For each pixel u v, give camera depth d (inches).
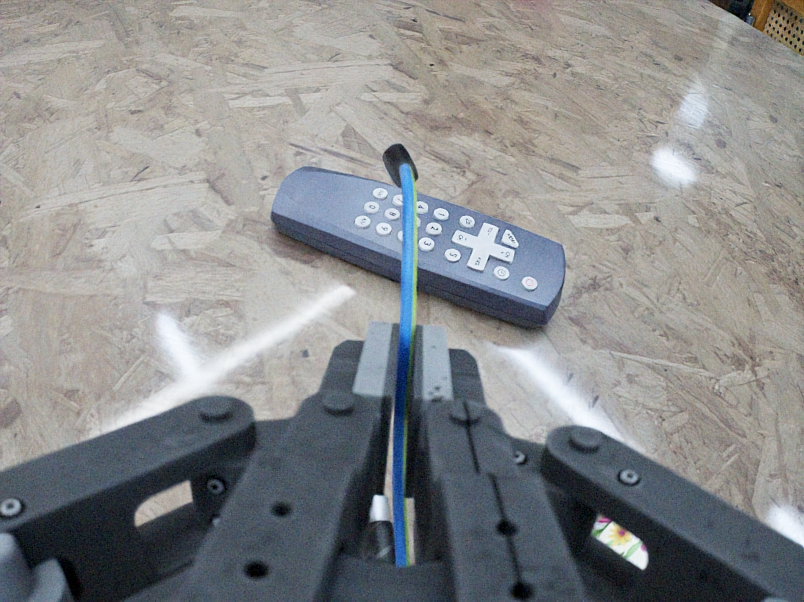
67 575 2.26
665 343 10.24
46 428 7.82
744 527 2.19
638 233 12.05
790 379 9.99
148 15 16.83
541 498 2.21
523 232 10.44
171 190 11.37
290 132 12.88
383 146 12.85
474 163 12.81
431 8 18.17
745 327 10.73
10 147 11.98
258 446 3.06
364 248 9.94
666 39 20.01
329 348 9.46
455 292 9.86
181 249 10.41
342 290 10.22
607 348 10.03
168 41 15.53
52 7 17.50
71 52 15.13
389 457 8.40
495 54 16.39
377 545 7.01
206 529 3.03
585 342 10.07
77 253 10.09
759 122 16.90
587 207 12.35
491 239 10.17
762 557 1.97
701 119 16.00
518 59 16.38
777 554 1.98
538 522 2.05
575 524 2.88
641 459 2.83
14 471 2.15
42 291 9.43
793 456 8.85
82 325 9.12
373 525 7.25
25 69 14.45
